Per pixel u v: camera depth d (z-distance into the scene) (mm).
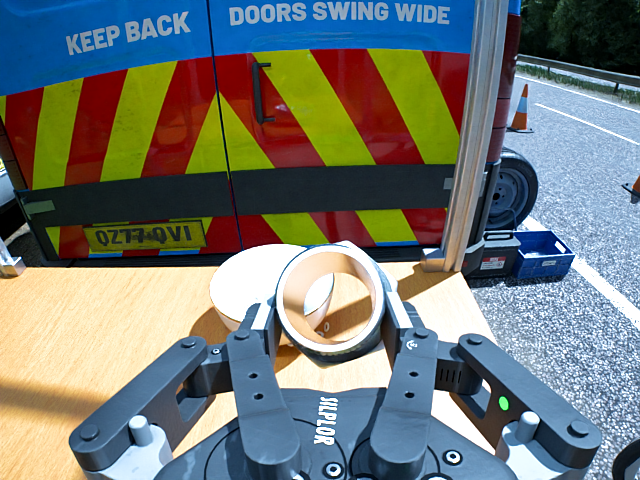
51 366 483
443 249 684
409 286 654
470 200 595
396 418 70
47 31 827
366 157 1134
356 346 135
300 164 1140
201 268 718
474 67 488
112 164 1098
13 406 410
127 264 1308
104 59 902
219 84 980
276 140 1095
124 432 74
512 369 94
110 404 81
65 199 1147
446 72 981
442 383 113
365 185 1180
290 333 138
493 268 1905
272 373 91
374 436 65
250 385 86
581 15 18829
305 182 1165
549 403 77
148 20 853
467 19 888
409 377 88
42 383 452
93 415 76
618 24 18176
